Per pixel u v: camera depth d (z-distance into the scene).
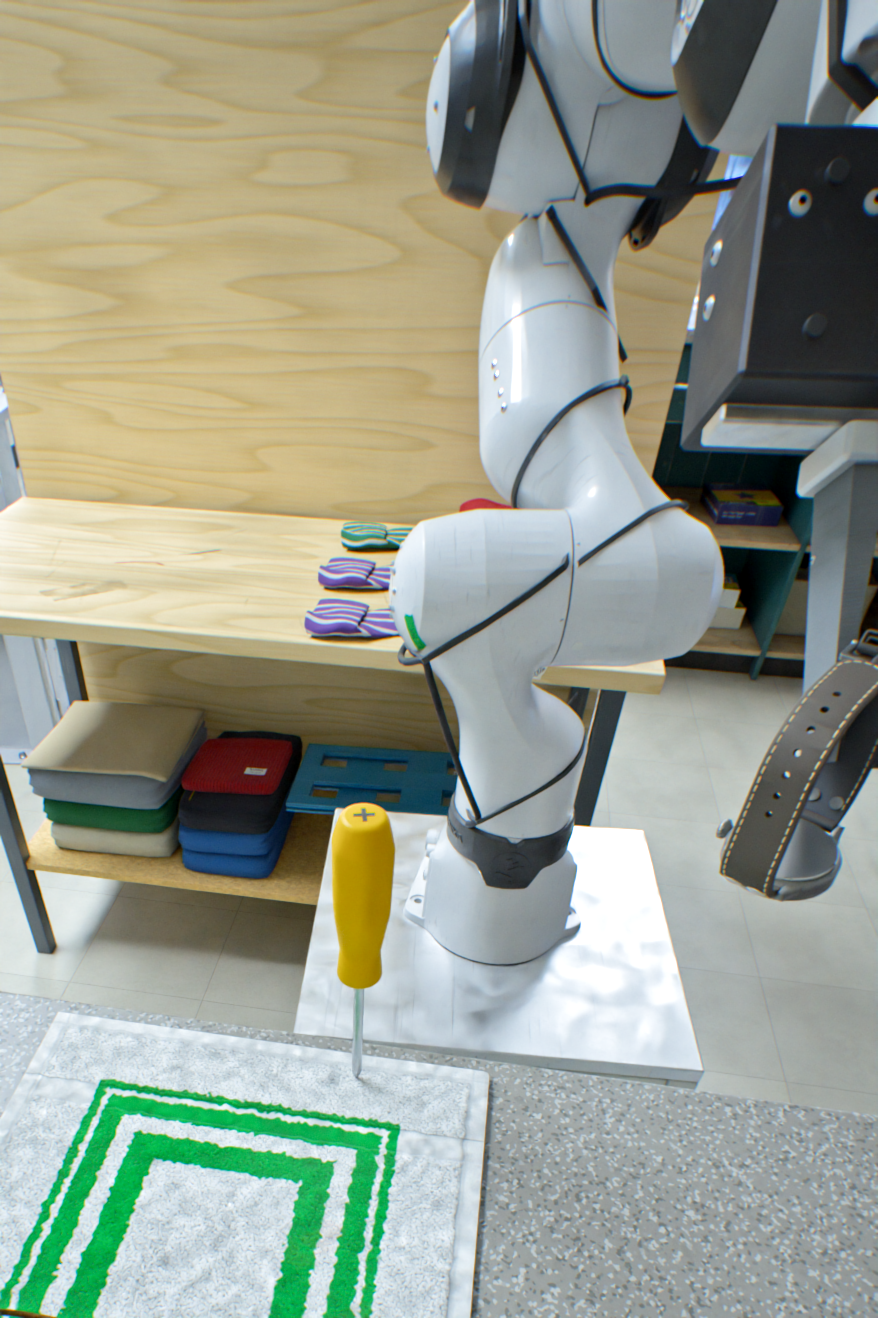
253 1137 0.492
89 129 1.307
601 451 0.623
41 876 2.135
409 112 1.234
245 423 1.547
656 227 0.640
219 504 1.651
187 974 1.897
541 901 0.827
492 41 0.559
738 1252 0.450
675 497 2.971
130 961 1.924
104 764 1.660
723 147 0.350
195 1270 0.435
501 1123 0.506
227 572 1.417
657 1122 0.508
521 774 0.721
